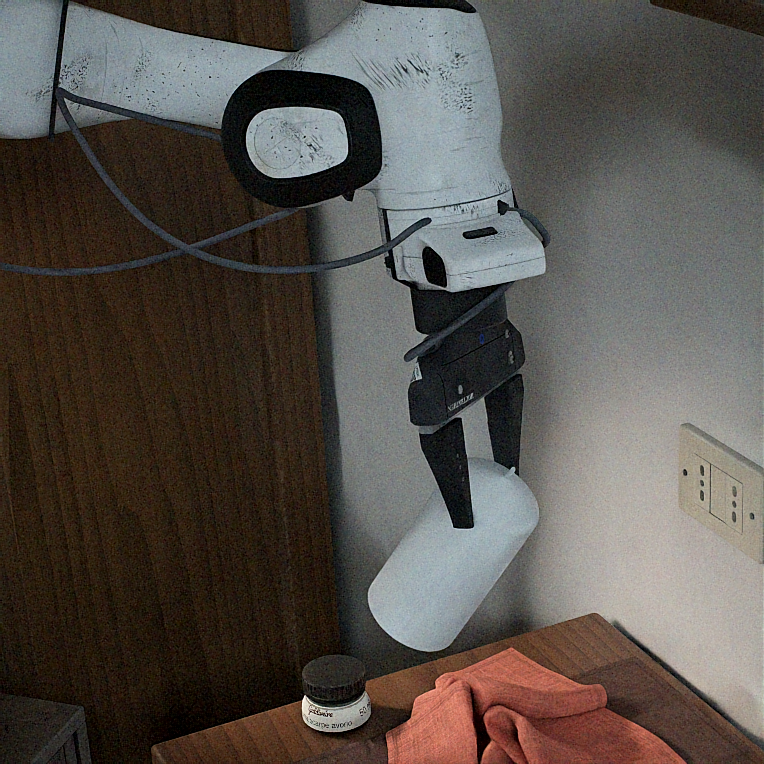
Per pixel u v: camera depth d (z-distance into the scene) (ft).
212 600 7.514
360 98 3.764
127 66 4.223
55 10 4.073
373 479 7.273
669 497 5.187
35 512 7.048
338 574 7.897
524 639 5.529
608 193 5.135
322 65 3.816
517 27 5.408
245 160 3.861
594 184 5.195
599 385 5.420
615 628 5.561
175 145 6.803
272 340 7.236
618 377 5.306
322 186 3.832
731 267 4.656
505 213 3.847
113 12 6.540
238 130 3.855
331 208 7.062
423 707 5.034
